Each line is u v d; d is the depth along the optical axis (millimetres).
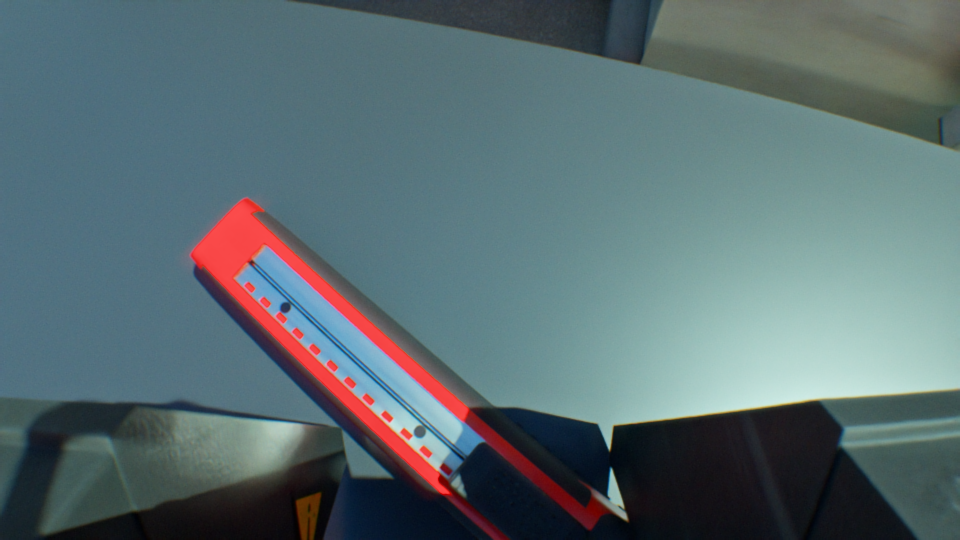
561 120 176
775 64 565
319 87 184
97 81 191
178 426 60
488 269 164
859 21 469
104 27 198
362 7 1126
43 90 192
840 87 571
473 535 133
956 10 416
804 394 149
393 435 125
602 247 164
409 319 161
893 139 170
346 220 170
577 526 112
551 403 152
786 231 163
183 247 170
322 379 130
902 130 622
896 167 167
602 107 177
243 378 158
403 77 183
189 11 197
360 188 173
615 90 178
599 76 180
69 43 197
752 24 517
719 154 170
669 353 154
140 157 180
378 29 190
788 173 168
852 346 152
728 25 528
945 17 428
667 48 592
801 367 151
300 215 171
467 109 179
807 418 54
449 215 169
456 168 173
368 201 171
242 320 163
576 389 153
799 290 157
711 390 151
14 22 203
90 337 163
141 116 185
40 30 201
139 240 172
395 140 177
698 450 83
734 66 592
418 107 180
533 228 166
